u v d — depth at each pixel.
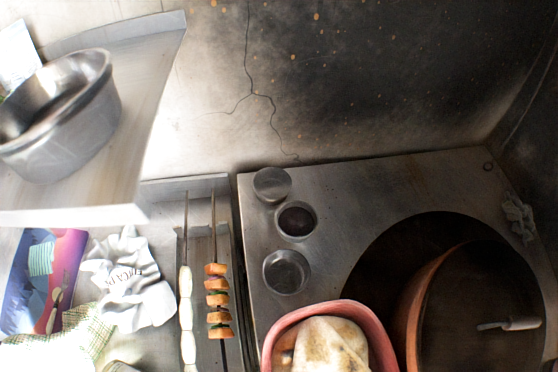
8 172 0.132
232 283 0.495
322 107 0.483
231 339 0.416
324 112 0.495
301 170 0.588
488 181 0.580
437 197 0.543
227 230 0.556
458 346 0.235
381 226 0.493
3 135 0.117
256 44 0.355
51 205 0.119
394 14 0.335
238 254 0.972
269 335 0.309
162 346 0.392
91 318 0.387
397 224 0.496
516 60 0.419
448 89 0.486
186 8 0.289
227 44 0.347
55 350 0.234
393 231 0.485
